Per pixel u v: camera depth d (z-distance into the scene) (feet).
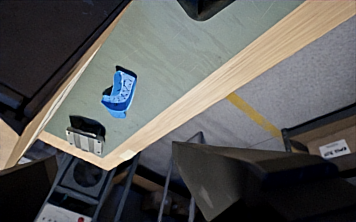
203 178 0.297
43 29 0.322
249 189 0.203
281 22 0.571
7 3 0.299
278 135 5.155
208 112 4.987
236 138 5.572
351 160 3.784
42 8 0.337
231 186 0.233
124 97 0.894
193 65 0.722
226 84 0.771
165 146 6.583
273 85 4.044
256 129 5.138
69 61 0.330
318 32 0.573
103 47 0.734
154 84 0.825
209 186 0.283
